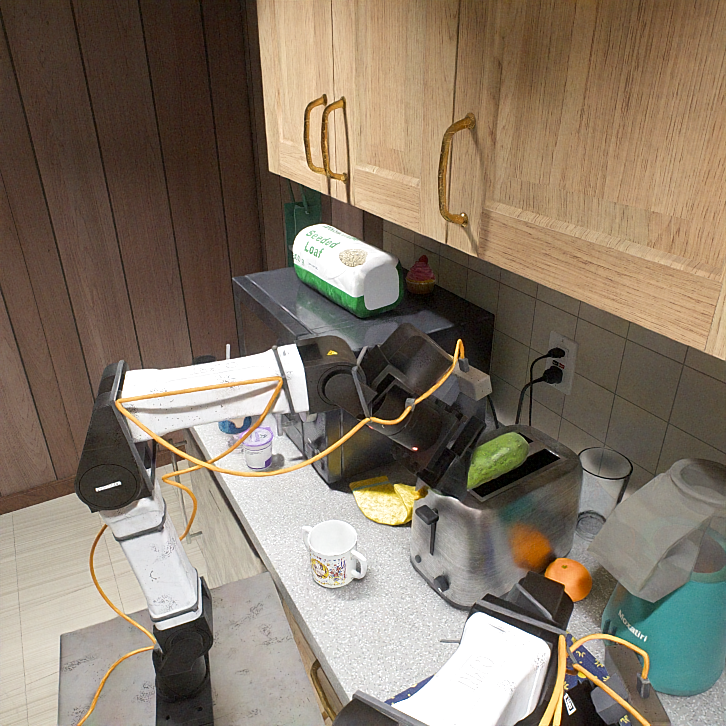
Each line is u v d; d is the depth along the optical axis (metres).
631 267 0.626
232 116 2.316
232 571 1.390
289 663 0.851
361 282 1.167
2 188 2.043
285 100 1.270
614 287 0.651
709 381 0.924
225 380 0.618
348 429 1.153
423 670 0.849
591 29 0.604
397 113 0.928
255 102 2.271
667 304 0.600
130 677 0.835
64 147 2.085
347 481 1.217
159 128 2.208
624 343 1.046
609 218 0.642
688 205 0.559
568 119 0.654
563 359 1.172
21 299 2.206
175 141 2.251
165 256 2.399
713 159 0.531
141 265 2.367
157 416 0.610
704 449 0.958
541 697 0.488
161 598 0.718
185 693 0.791
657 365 0.998
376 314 1.231
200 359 1.436
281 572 1.009
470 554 0.881
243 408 0.635
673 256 0.589
